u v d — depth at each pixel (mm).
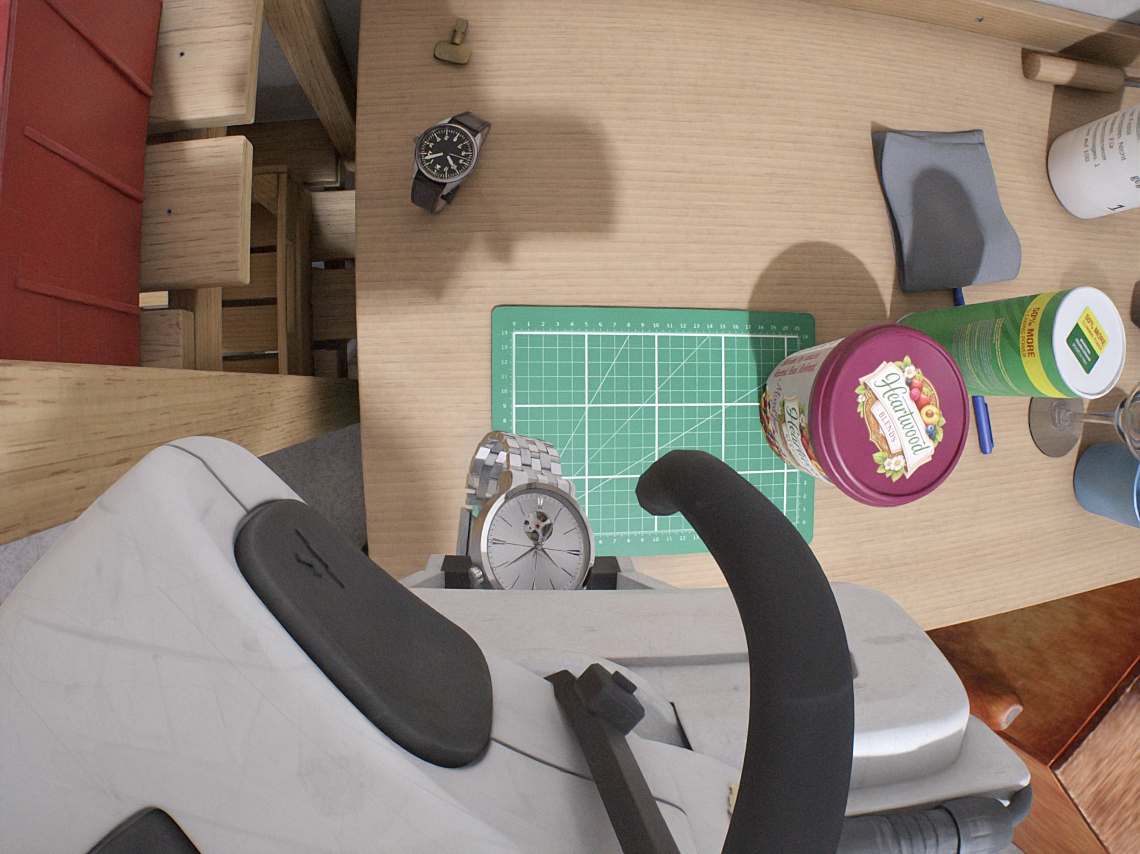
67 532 56
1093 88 531
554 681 77
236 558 56
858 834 102
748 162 495
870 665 138
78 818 50
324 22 488
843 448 382
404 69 460
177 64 315
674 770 74
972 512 524
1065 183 519
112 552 53
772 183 498
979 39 531
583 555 221
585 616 164
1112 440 550
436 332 463
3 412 131
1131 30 503
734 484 55
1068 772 759
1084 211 524
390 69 458
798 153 502
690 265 489
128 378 197
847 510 506
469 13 466
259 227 708
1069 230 543
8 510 130
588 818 56
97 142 258
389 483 458
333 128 661
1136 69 562
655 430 481
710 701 127
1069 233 543
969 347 410
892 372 387
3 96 190
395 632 67
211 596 51
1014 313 373
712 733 117
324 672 53
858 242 508
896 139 494
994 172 530
